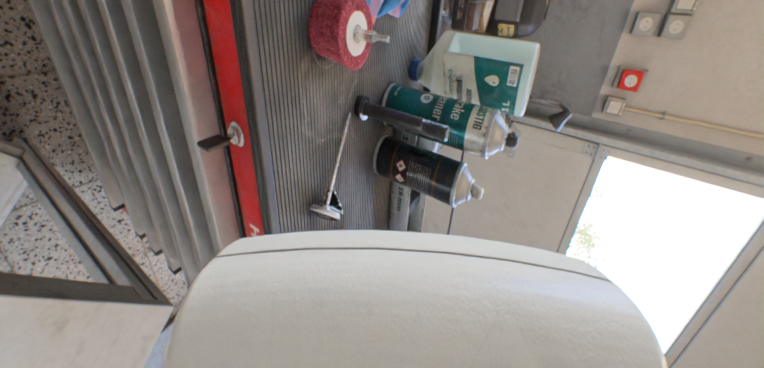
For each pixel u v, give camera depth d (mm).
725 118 1376
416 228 782
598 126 1660
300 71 329
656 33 1413
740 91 1323
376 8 399
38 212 855
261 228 373
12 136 777
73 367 344
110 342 372
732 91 1336
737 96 1333
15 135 781
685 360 1745
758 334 1517
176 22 278
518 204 2013
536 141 1817
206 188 350
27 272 867
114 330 373
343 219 497
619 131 1613
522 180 1945
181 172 394
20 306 292
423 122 392
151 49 330
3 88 744
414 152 500
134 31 321
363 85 447
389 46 485
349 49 313
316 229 436
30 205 838
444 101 460
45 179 628
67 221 555
